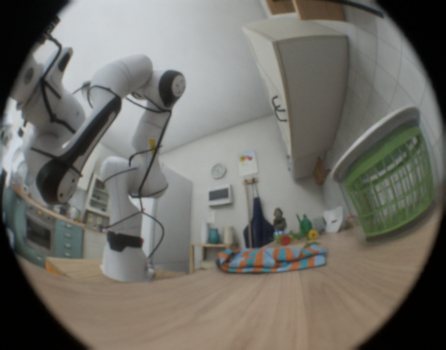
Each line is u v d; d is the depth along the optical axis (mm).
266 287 104
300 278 106
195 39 1005
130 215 335
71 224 1018
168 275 385
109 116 205
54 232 691
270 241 1219
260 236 1242
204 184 1934
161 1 535
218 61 1258
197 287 115
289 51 325
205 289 110
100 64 941
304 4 148
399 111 58
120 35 733
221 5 674
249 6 672
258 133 1908
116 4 347
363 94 290
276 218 1110
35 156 70
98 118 174
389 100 162
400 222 58
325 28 252
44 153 85
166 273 408
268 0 279
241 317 53
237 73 1397
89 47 655
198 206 1819
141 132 391
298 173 1239
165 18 730
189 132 2268
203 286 119
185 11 702
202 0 610
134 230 329
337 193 814
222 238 1487
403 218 62
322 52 294
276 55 348
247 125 2063
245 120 2075
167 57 1146
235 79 1469
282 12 327
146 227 1190
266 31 386
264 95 1664
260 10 699
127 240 294
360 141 120
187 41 1015
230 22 850
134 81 254
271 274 148
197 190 1942
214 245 1209
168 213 1455
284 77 422
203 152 2217
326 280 76
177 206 1623
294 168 1145
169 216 1455
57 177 102
